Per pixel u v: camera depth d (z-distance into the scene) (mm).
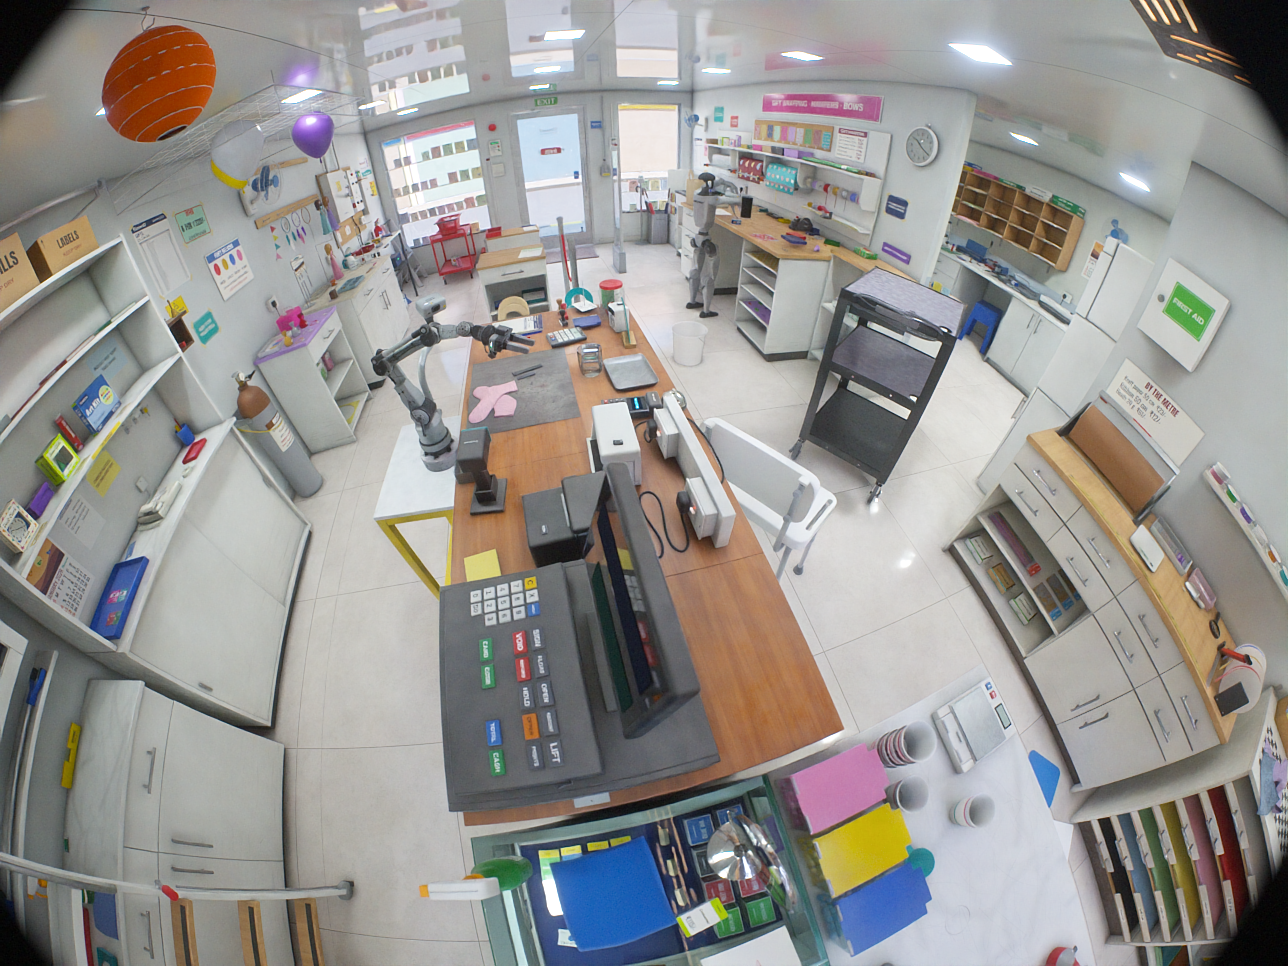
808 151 2558
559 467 1085
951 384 2969
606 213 5097
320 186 2549
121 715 553
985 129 1851
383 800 1197
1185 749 445
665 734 562
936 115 1381
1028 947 264
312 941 618
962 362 3260
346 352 2620
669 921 447
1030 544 1484
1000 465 1966
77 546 657
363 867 1001
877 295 1569
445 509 1211
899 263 2194
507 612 662
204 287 1401
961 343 3553
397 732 1391
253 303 1880
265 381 2051
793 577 1844
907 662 1516
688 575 863
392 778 1262
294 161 2065
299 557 1862
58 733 377
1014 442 1830
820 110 2215
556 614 655
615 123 4125
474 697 575
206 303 1437
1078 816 820
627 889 488
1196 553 693
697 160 4505
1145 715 664
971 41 574
